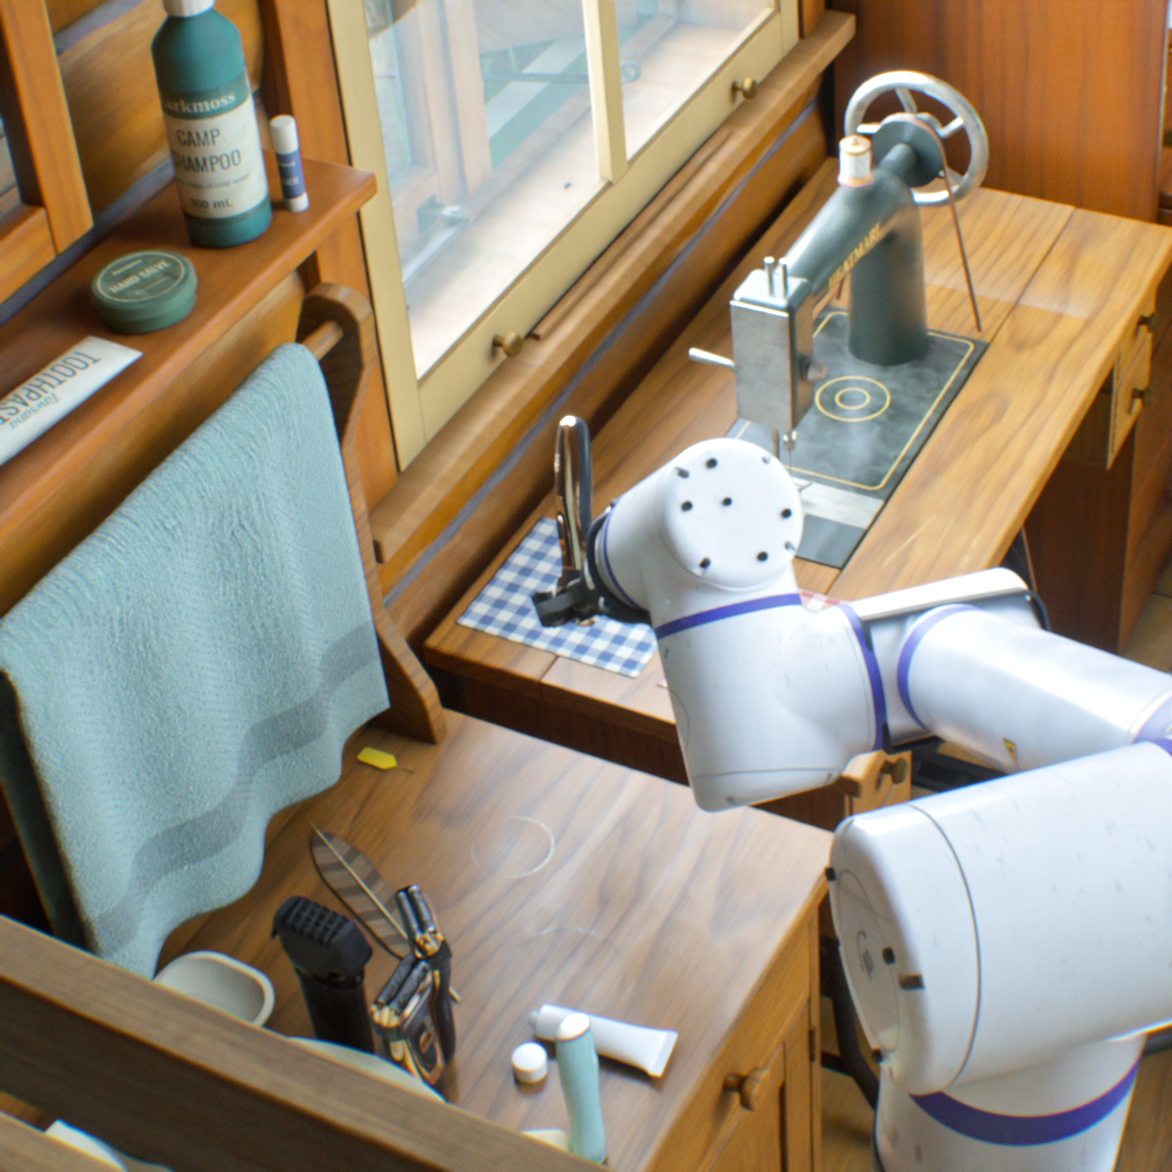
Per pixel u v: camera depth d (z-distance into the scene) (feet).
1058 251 8.107
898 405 7.441
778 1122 6.401
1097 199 8.505
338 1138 1.944
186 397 5.578
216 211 4.955
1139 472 9.289
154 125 5.205
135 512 5.000
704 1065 5.433
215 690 5.349
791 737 4.851
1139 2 7.954
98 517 5.356
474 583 6.913
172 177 5.358
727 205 8.360
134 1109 2.112
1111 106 8.249
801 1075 6.417
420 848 6.067
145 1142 2.144
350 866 6.025
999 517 6.973
